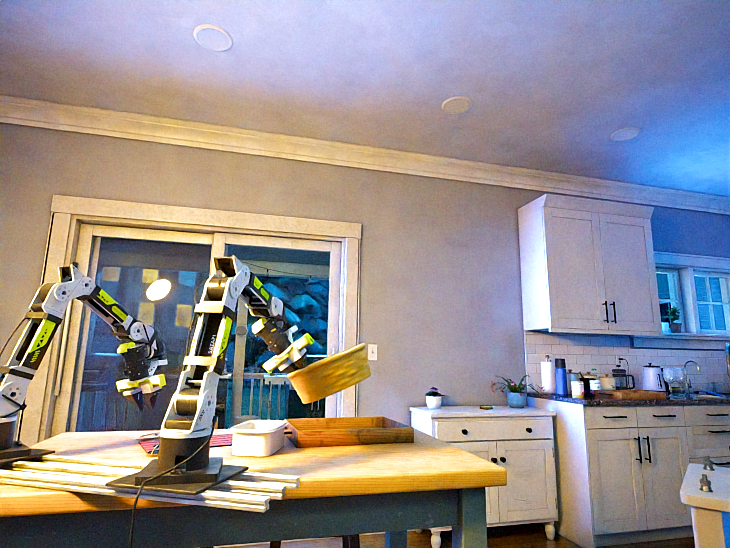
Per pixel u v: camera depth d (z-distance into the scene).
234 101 2.758
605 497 2.767
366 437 1.314
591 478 2.757
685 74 2.425
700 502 1.055
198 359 0.932
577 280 3.327
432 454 1.194
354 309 3.155
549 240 3.317
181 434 0.828
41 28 2.164
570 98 2.665
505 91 2.607
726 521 1.100
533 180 3.734
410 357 3.221
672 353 3.822
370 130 3.082
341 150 3.295
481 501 1.061
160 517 0.905
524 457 2.888
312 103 2.765
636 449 2.876
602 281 3.375
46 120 2.854
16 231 2.719
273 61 2.377
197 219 2.984
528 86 2.556
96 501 0.833
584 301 3.310
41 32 2.191
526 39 2.181
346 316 3.131
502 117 2.888
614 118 2.876
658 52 2.256
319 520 0.981
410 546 2.734
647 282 3.494
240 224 3.052
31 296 2.678
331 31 2.150
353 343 3.110
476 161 3.533
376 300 3.232
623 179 3.837
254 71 2.463
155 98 2.741
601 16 2.027
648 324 3.414
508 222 3.642
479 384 3.322
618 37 2.157
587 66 2.373
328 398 3.054
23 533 0.843
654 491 2.864
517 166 3.616
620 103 2.708
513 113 2.839
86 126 2.911
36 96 2.742
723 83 2.497
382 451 1.221
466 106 2.756
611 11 1.997
